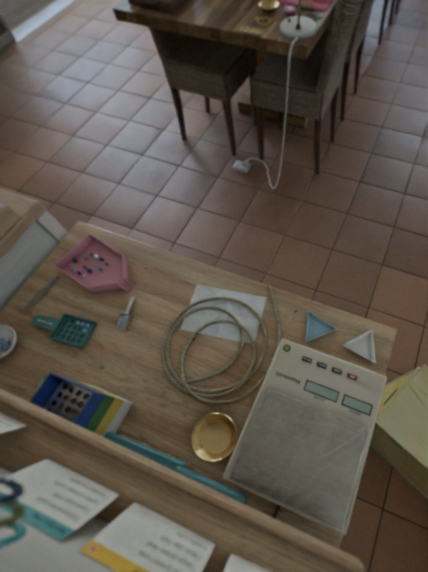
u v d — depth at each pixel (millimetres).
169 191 1847
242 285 632
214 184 1865
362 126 2065
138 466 299
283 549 278
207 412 529
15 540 175
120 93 2257
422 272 1587
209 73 1540
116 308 614
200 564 253
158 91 2260
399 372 1374
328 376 480
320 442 426
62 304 620
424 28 2562
